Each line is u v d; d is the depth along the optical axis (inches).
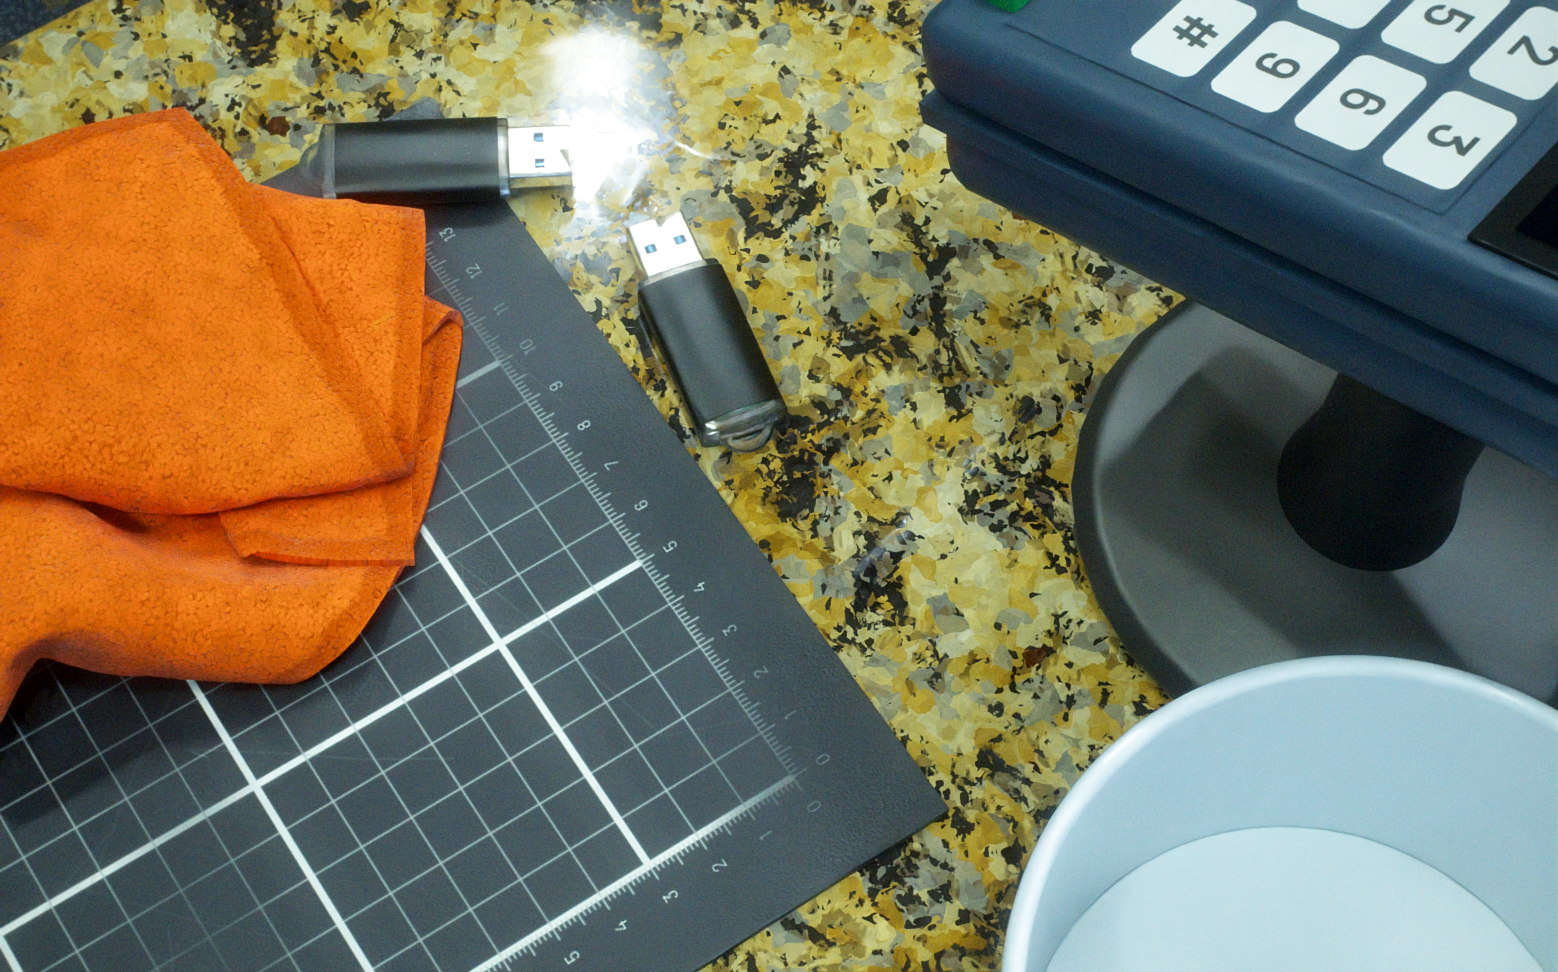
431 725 17.95
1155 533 18.44
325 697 18.01
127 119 19.06
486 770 17.82
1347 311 14.27
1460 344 13.88
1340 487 17.71
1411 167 13.79
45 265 18.14
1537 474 18.73
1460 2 14.52
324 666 17.93
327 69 20.44
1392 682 15.87
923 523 18.89
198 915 17.28
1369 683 15.91
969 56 15.32
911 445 19.17
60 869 17.38
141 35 20.52
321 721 17.93
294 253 18.89
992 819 17.90
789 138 20.33
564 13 20.77
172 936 17.21
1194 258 15.10
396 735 17.91
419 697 18.04
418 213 19.35
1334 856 17.63
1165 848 17.55
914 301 19.72
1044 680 18.38
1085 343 19.61
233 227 18.62
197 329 18.25
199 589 17.47
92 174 18.62
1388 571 18.26
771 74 20.59
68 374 17.66
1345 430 17.24
